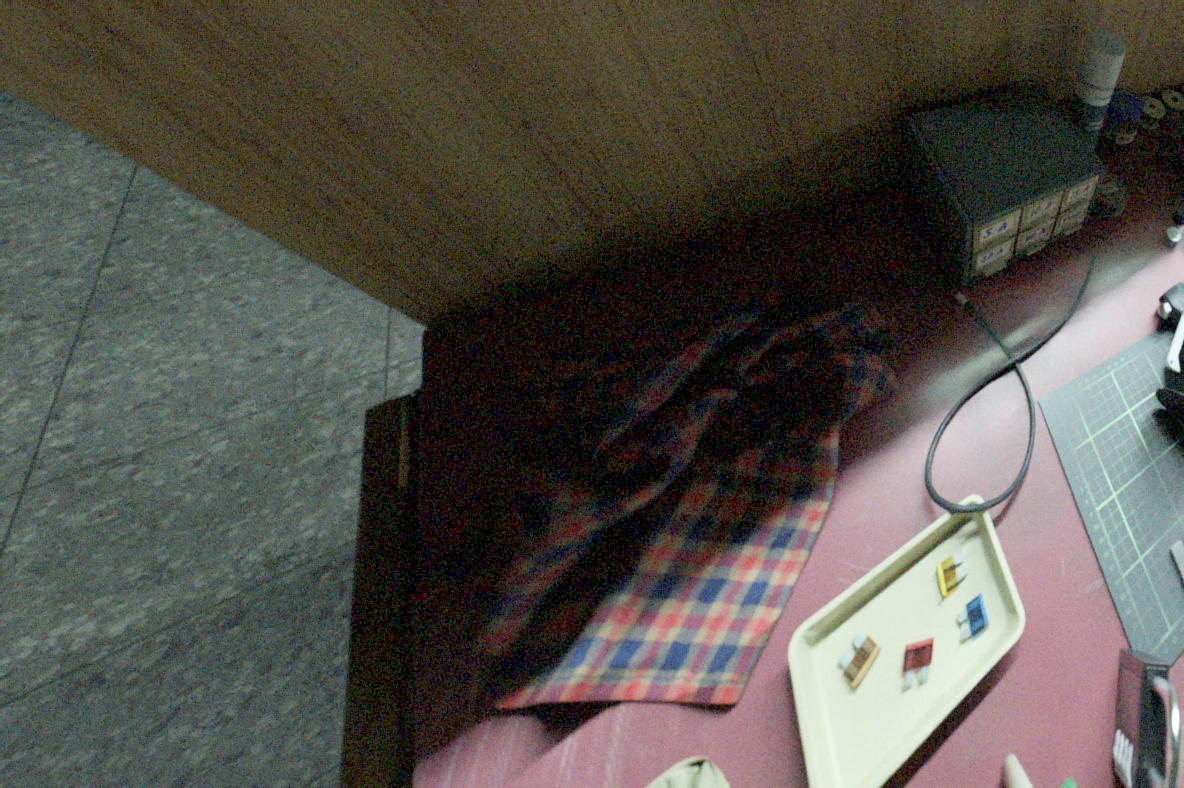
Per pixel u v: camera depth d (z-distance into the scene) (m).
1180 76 0.839
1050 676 0.310
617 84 0.287
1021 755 0.283
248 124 0.207
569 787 0.223
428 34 0.224
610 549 0.272
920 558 0.321
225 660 0.609
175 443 0.696
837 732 0.261
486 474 0.274
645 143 0.320
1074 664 0.318
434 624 0.237
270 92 0.205
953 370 0.410
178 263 0.808
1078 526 0.371
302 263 0.865
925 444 0.367
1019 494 0.369
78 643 0.581
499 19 0.237
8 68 0.165
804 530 0.305
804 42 0.348
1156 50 0.717
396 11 0.214
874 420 0.364
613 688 0.241
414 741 0.216
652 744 0.239
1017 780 0.240
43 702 0.553
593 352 0.315
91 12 0.169
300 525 0.692
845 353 0.351
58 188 0.811
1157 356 0.493
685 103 0.320
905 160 0.503
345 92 0.219
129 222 0.817
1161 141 0.754
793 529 0.305
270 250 0.860
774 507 0.309
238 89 0.199
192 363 0.747
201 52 0.188
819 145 0.416
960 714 0.285
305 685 0.618
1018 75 0.537
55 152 0.836
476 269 0.301
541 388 0.291
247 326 0.793
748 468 0.308
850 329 0.370
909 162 0.477
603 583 0.264
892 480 0.345
